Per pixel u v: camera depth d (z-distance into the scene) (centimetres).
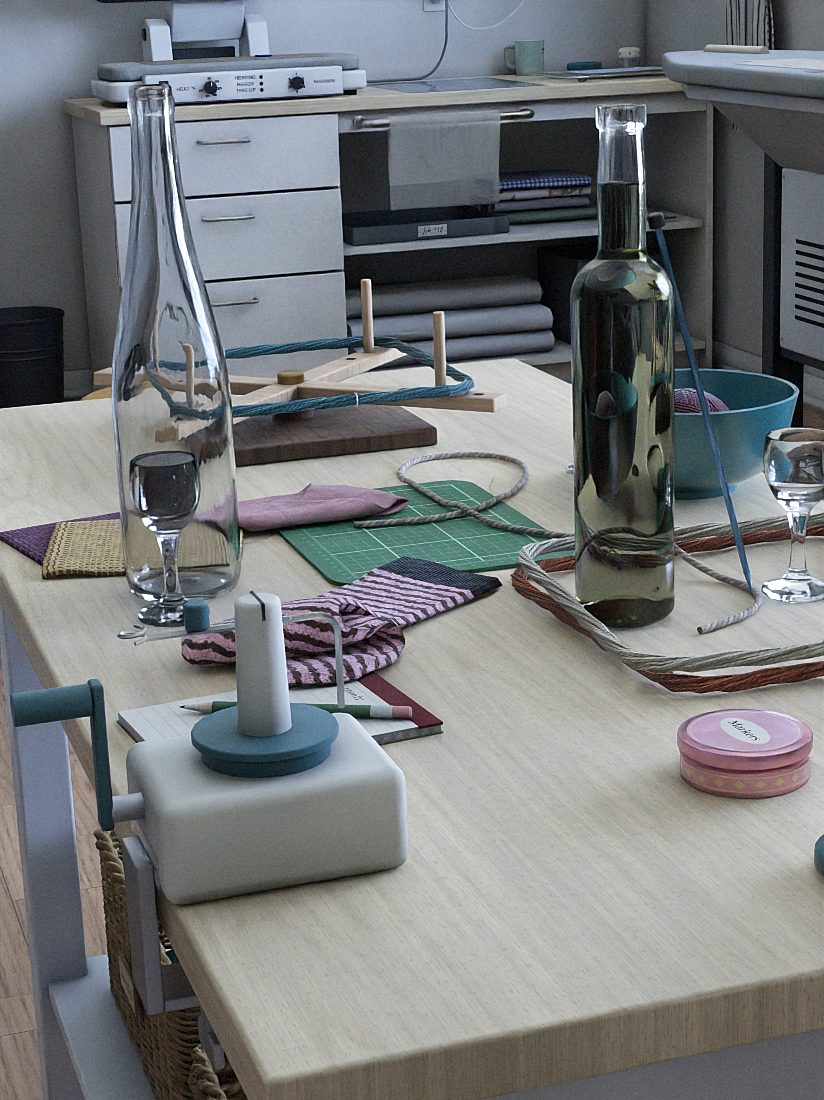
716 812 100.9
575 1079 82.7
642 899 92.0
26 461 177.4
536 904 91.9
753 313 562.3
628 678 119.7
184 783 93.5
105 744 93.5
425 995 84.2
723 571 139.4
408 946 88.4
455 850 97.7
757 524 143.0
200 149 515.2
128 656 126.6
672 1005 83.2
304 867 93.8
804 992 85.1
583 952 87.3
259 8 568.0
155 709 115.7
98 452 179.7
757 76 405.8
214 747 94.1
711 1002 83.8
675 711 114.3
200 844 91.9
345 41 577.8
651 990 84.0
